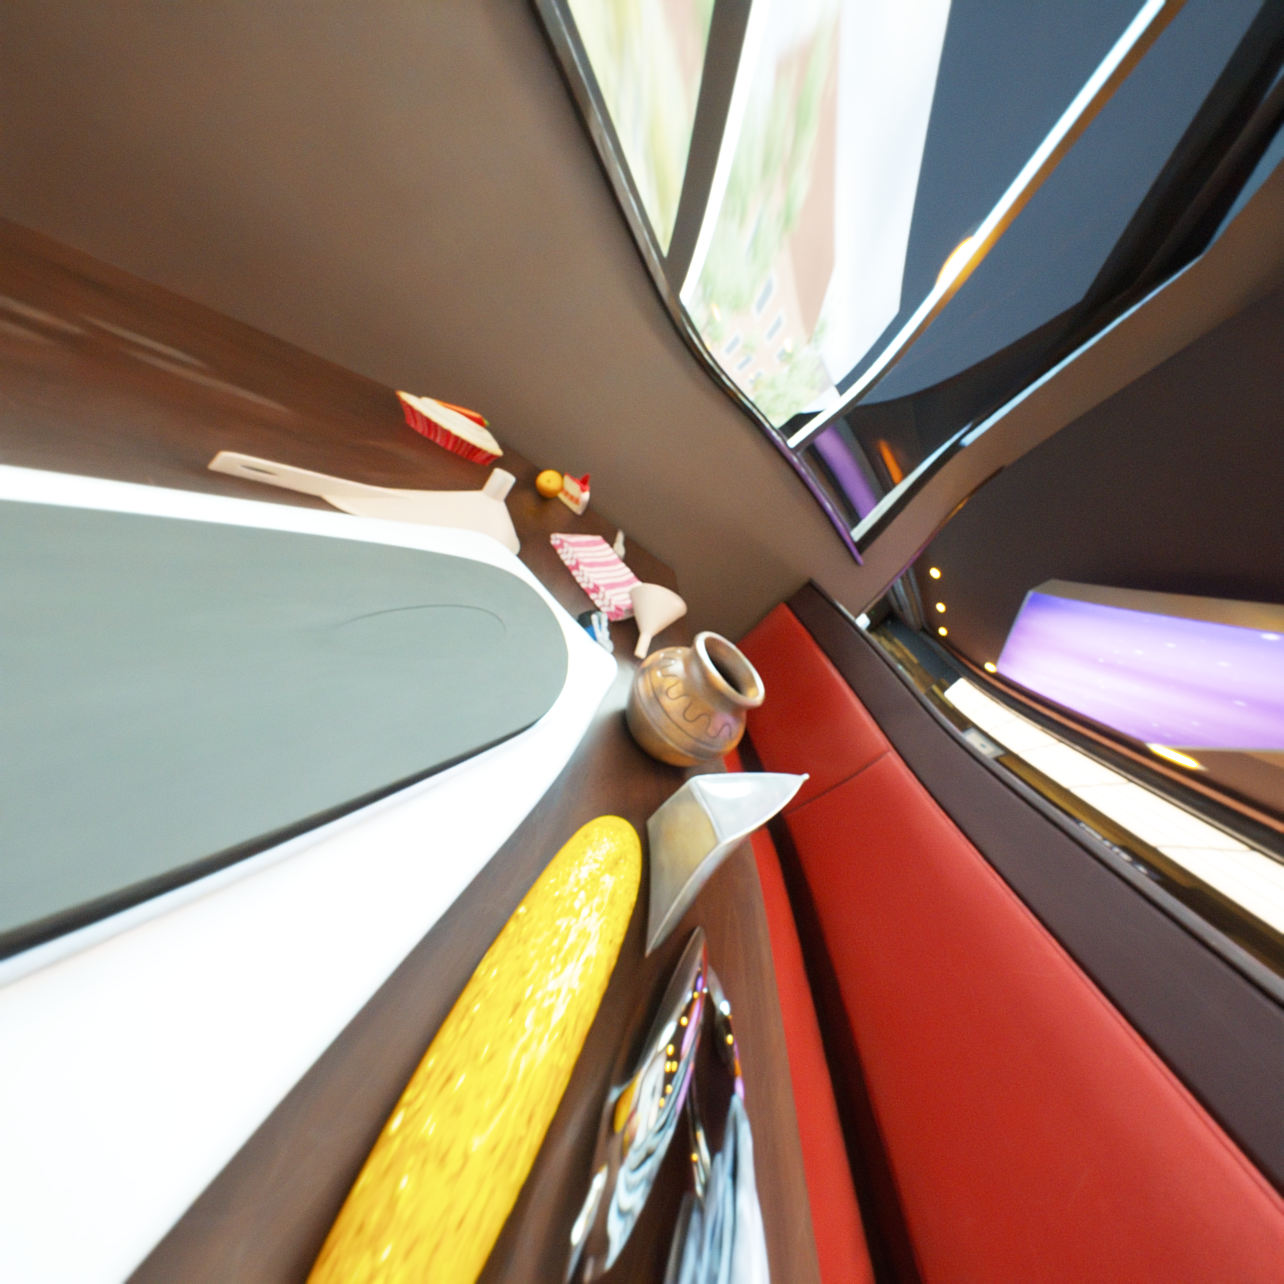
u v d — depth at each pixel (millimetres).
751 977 195
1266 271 992
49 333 240
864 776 528
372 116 414
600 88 453
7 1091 87
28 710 101
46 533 124
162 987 92
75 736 99
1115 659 2045
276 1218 112
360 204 428
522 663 164
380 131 416
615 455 642
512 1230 127
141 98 410
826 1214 387
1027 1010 353
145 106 411
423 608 145
